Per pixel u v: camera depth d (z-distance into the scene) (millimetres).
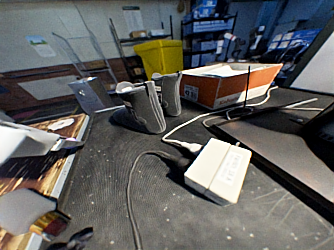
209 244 139
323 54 406
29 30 2357
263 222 151
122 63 3230
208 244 139
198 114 424
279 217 153
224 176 155
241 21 3591
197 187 174
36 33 2415
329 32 377
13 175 260
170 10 2873
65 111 2535
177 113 408
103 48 2957
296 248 129
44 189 220
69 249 142
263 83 449
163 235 151
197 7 2607
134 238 152
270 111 361
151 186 210
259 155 212
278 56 594
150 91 222
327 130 228
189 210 171
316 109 334
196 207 174
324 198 146
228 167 166
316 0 3155
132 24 2818
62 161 286
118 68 3283
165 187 205
